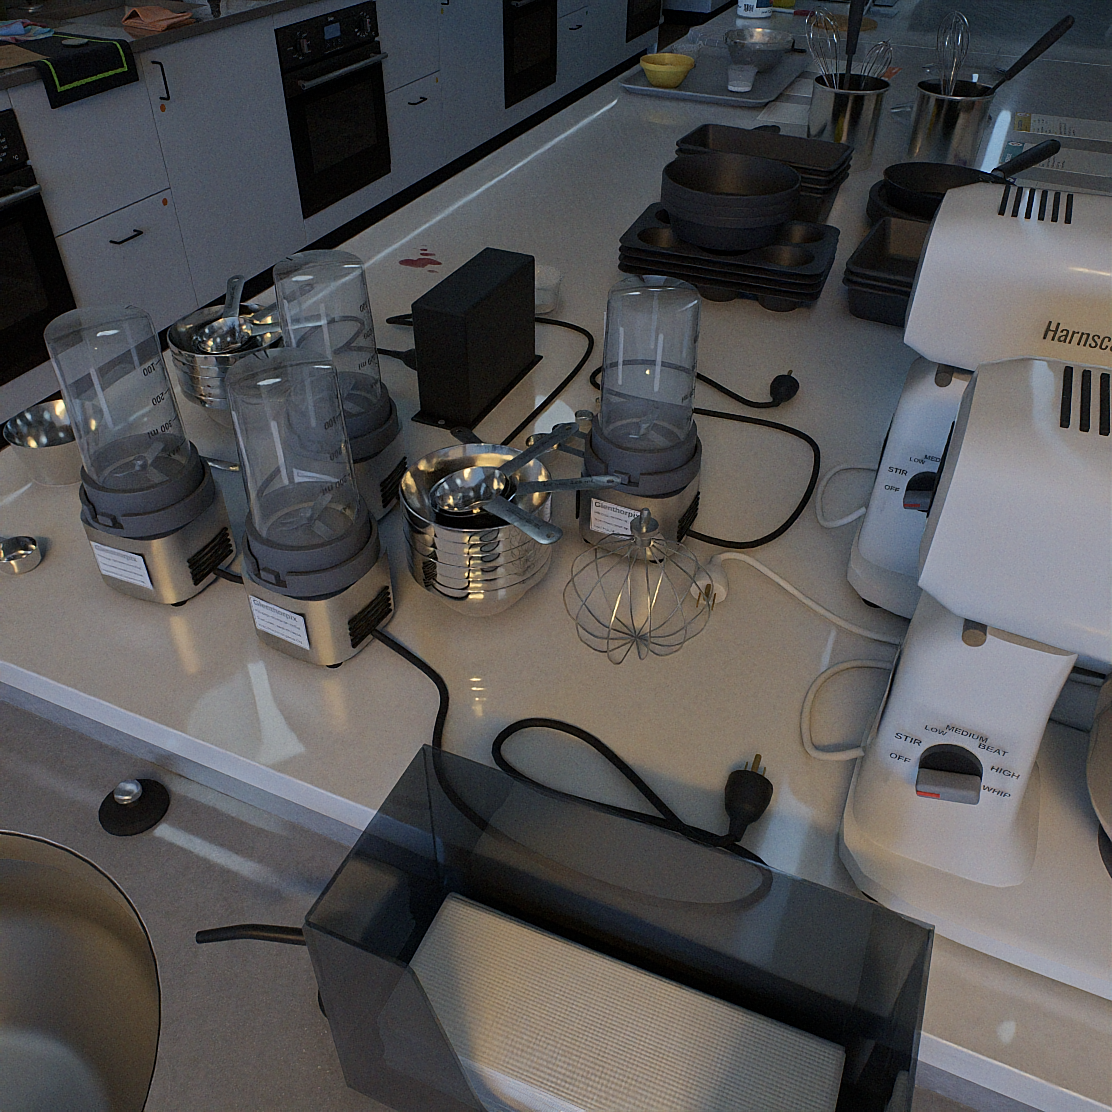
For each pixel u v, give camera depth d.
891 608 0.806
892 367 1.159
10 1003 0.792
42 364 2.705
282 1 3.152
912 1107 0.594
